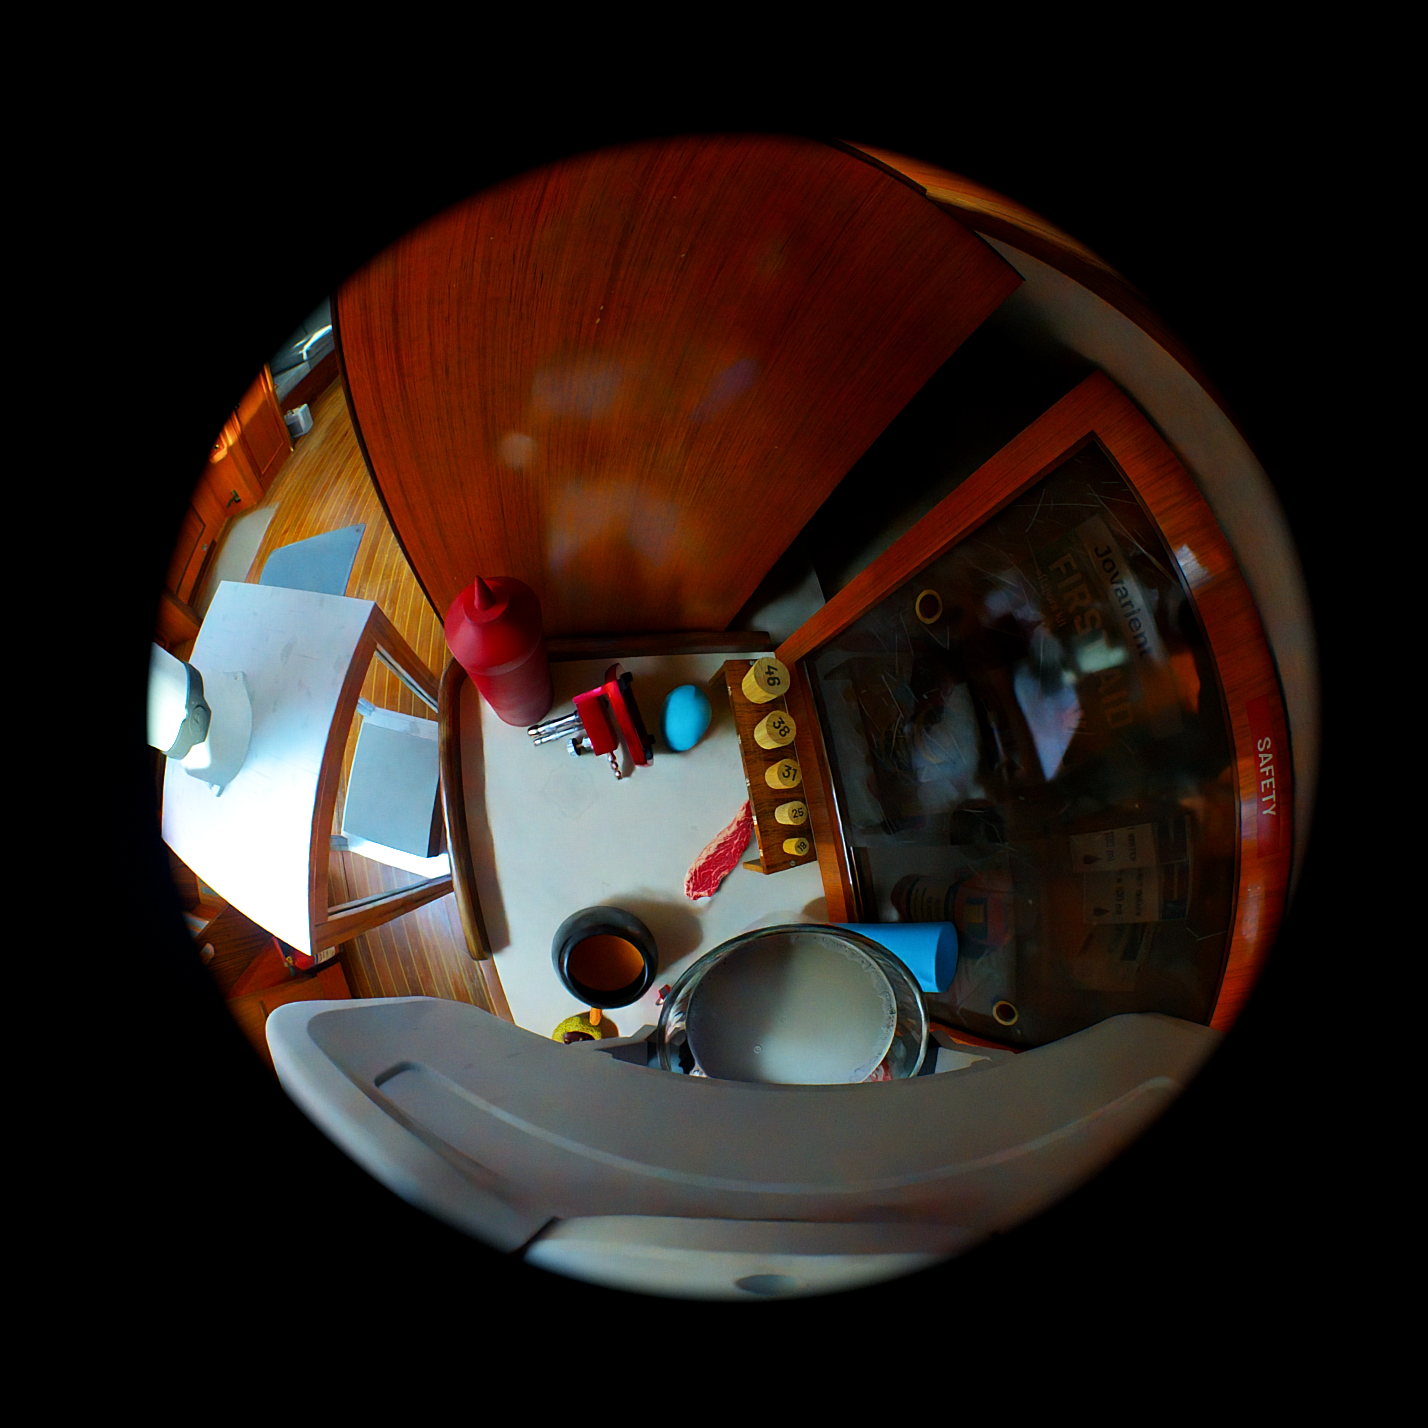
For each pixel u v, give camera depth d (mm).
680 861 433
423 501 182
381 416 107
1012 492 206
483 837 358
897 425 682
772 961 105
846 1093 53
